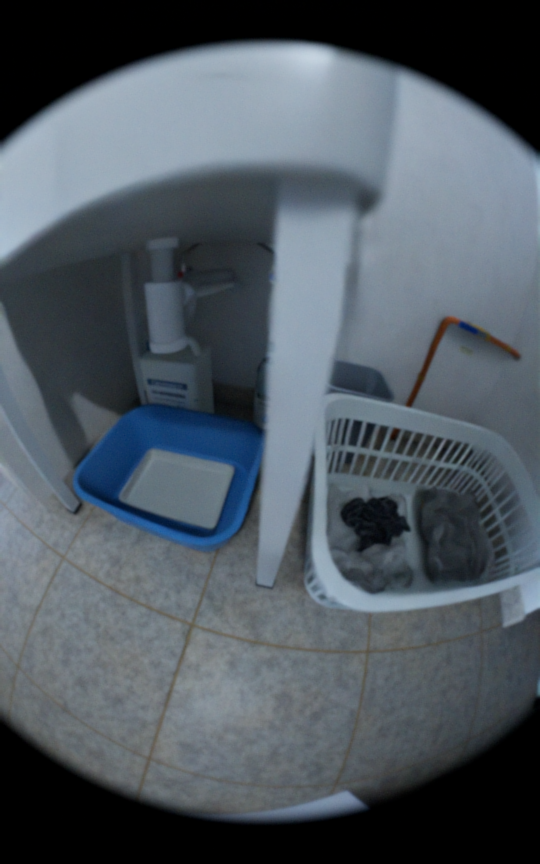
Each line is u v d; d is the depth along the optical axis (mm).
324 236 70
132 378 772
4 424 306
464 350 523
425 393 652
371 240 424
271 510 198
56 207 50
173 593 364
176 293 308
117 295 572
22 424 277
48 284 324
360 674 254
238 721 185
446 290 441
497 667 153
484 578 331
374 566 391
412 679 221
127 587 353
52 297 351
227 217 136
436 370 594
